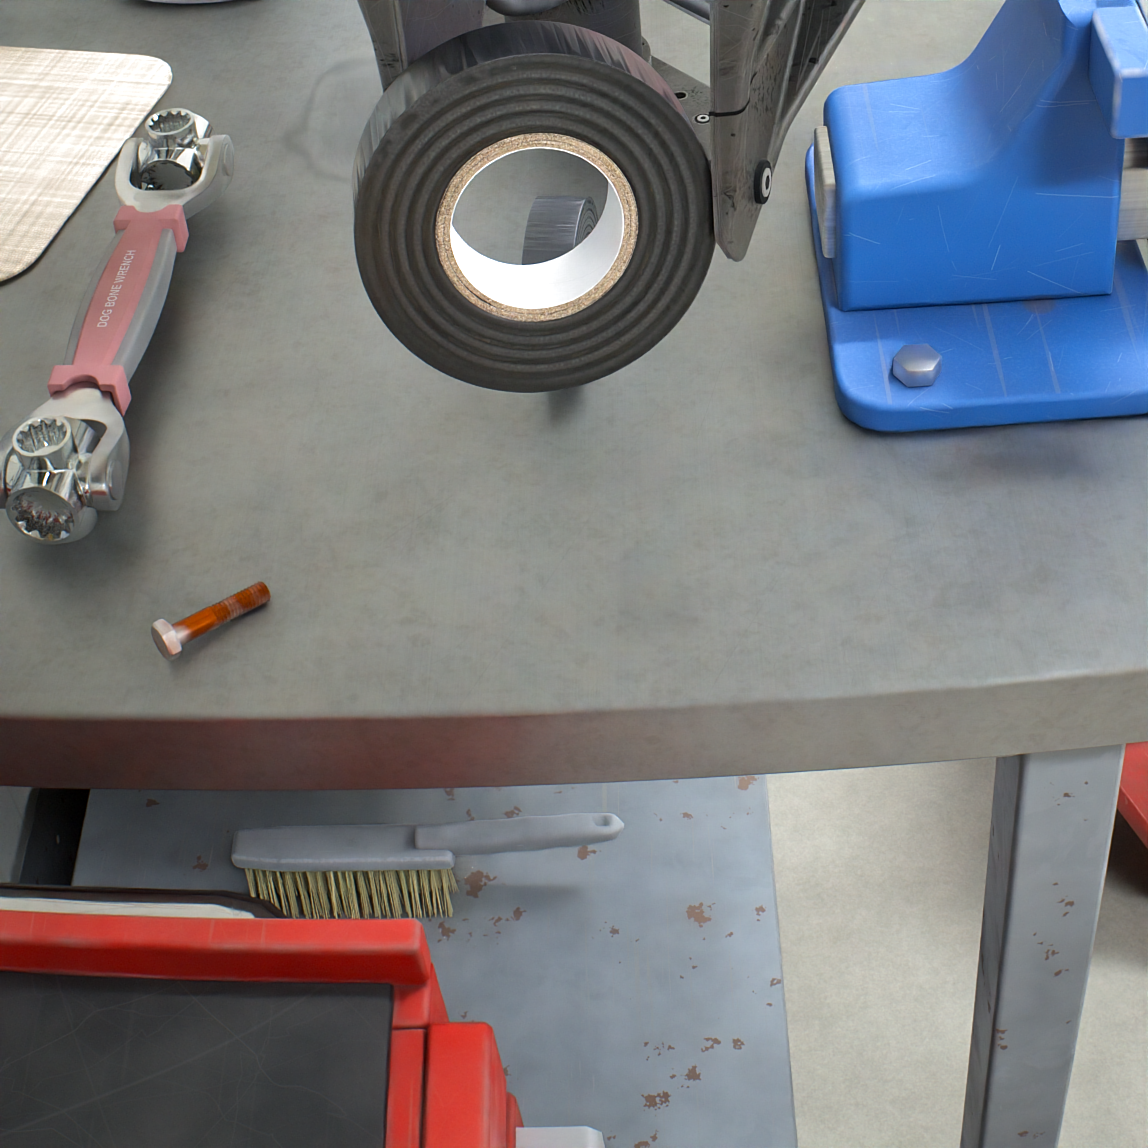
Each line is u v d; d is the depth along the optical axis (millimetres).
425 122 351
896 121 771
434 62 360
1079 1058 1436
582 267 379
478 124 354
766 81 376
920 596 655
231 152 853
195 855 1375
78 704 609
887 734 630
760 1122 1192
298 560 671
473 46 359
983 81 771
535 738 620
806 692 620
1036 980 792
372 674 625
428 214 358
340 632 641
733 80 357
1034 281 761
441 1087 479
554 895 1355
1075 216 746
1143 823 1507
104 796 1419
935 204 739
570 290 374
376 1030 494
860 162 750
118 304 748
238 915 596
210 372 760
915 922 1558
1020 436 723
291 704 613
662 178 366
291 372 760
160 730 610
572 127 358
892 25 984
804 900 1581
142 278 764
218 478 707
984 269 756
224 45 981
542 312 370
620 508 694
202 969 503
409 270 361
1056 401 722
